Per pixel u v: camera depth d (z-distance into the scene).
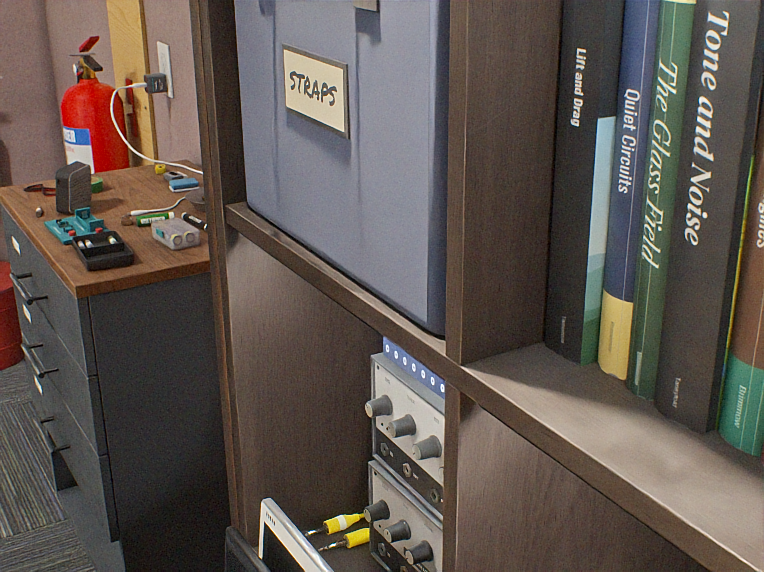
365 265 0.676
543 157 0.562
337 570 0.968
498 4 0.514
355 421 1.014
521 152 0.553
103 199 1.941
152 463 1.722
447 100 0.558
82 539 2.117
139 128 2.477
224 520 1.838
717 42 0.447
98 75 2.751
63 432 1.920
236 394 0.933
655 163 0.501
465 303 0.569
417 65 0.568
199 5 0.812
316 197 0.722
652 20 0.490
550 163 0.566
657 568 0.749
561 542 0.682
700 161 0.470
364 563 0.977
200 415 1.739
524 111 0.545
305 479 1.007
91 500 1.808
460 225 0.552
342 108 0.652
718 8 0.442
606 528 0.702
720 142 0.458
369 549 0.997
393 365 0.885
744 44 0.438
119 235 1.696
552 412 0.532
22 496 2.401
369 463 0.941
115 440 1.672
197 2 0.813
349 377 0.992
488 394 0.562
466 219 0.549
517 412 0.541
